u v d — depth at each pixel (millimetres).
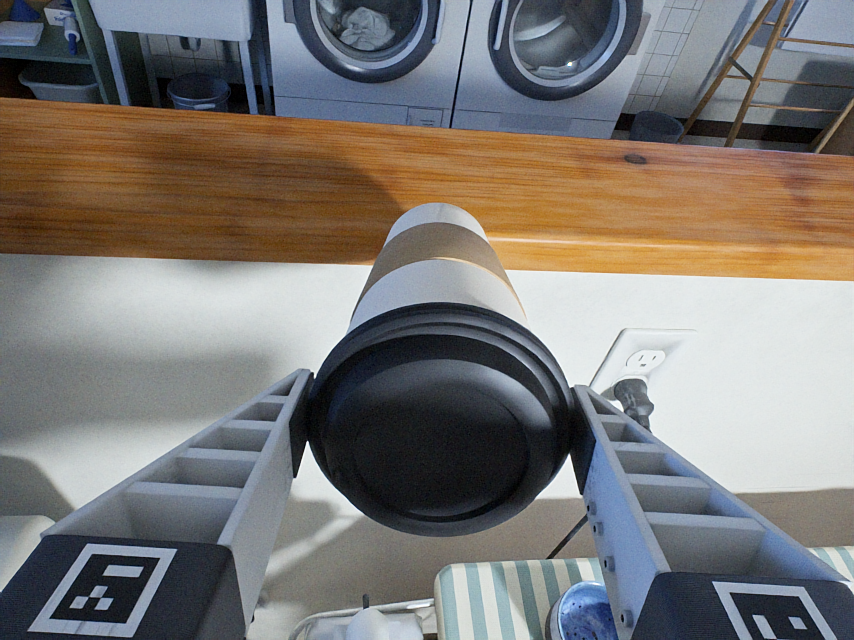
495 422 156
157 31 2099
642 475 138
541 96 2120
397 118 2190
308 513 709
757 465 711
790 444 673
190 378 480
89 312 411
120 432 534
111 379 472
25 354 440
